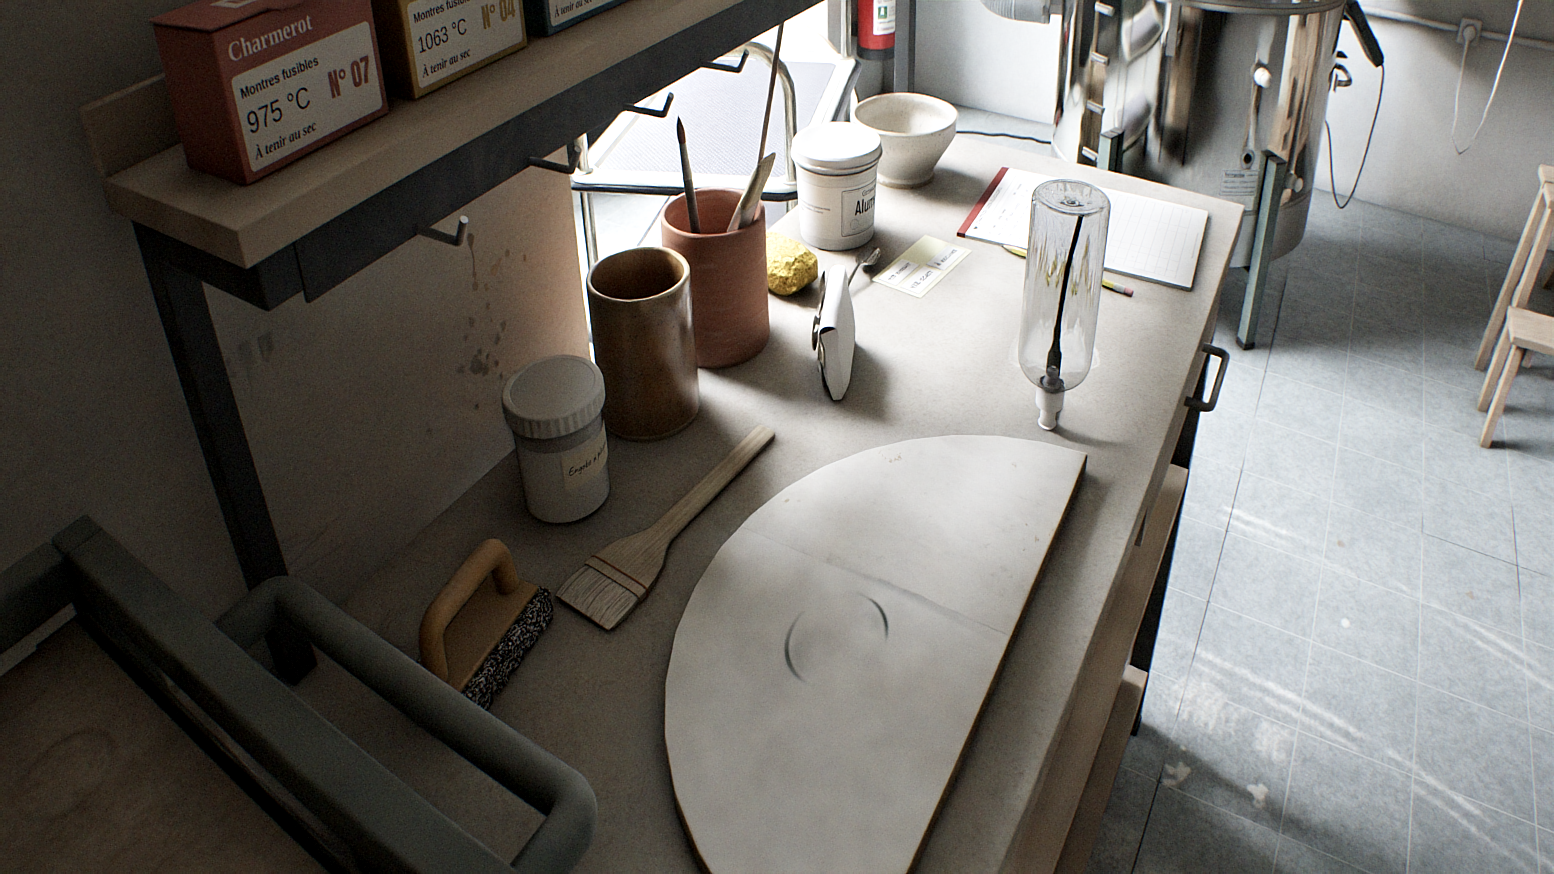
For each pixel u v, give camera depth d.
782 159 1.806
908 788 0.615
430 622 0.657
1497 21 2.929
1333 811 1.555
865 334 1.059
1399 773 1.599
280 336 0.708
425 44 0.588
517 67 0.630
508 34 0.647
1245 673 1.794
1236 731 1.696
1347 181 3.401
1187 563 2.025
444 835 0.369
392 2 0.567
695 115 2.001
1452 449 2.279
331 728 0.408
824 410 0.956
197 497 0.671
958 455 0.869
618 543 0.809
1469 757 1.610
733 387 0.990
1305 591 1.945
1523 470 2.206
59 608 0.497
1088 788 1.466
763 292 1.015
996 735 0.664
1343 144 3.358
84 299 0.569
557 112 0.652
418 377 0.842
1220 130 2.396
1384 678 1.760
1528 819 1.507
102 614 0.521
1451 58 3.049
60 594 0.496
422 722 0.478
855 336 1.056
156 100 0.548
